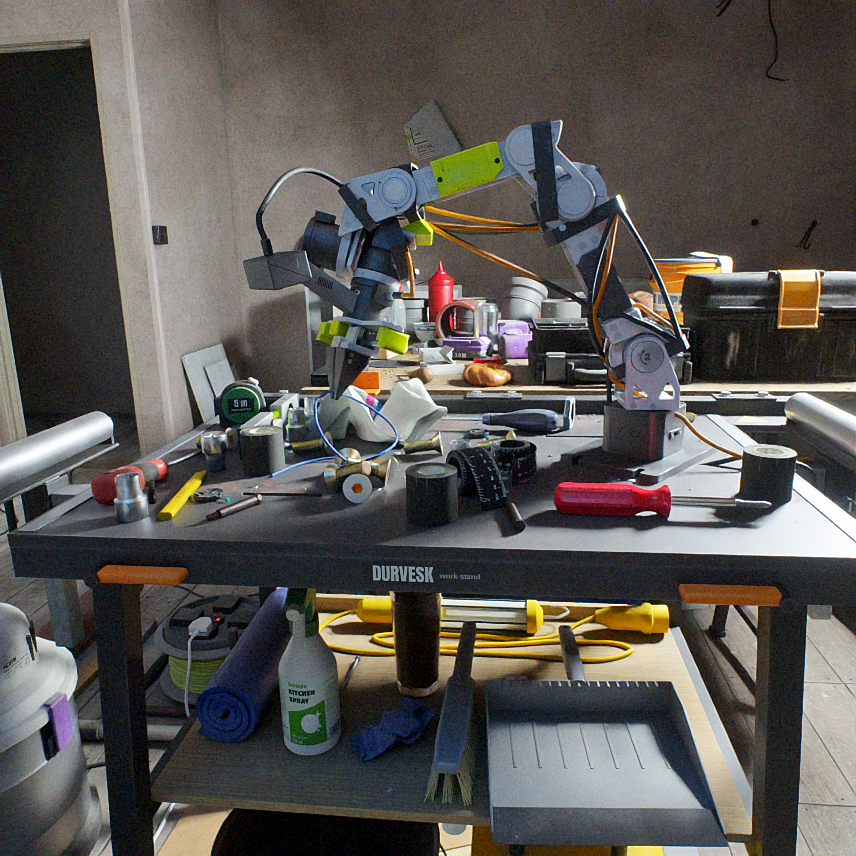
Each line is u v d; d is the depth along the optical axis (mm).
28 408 4625
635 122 3798
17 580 2288
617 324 788
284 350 4333
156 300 3265
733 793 768
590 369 1401
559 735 862
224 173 4025
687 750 827
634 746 839
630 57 3722
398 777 804
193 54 3611
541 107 3832
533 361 1440
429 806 760
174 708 1588
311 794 780
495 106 3856
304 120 3985
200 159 3710
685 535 620
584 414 1084
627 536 621
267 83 3957
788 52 3634
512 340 1727
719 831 714
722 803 755
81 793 1160
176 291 3459
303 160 4040
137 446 3900
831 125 3695
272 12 3862
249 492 756
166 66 3328
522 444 824
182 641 1588
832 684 1661
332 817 1077
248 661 901
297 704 822
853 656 1771
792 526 635
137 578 617
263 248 745
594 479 777
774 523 643
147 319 3294
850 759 1415
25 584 2258
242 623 1658
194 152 3638
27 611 2083
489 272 4081
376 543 617
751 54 3655
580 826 724
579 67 3762
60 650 1209
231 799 775
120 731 729
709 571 585
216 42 3892
